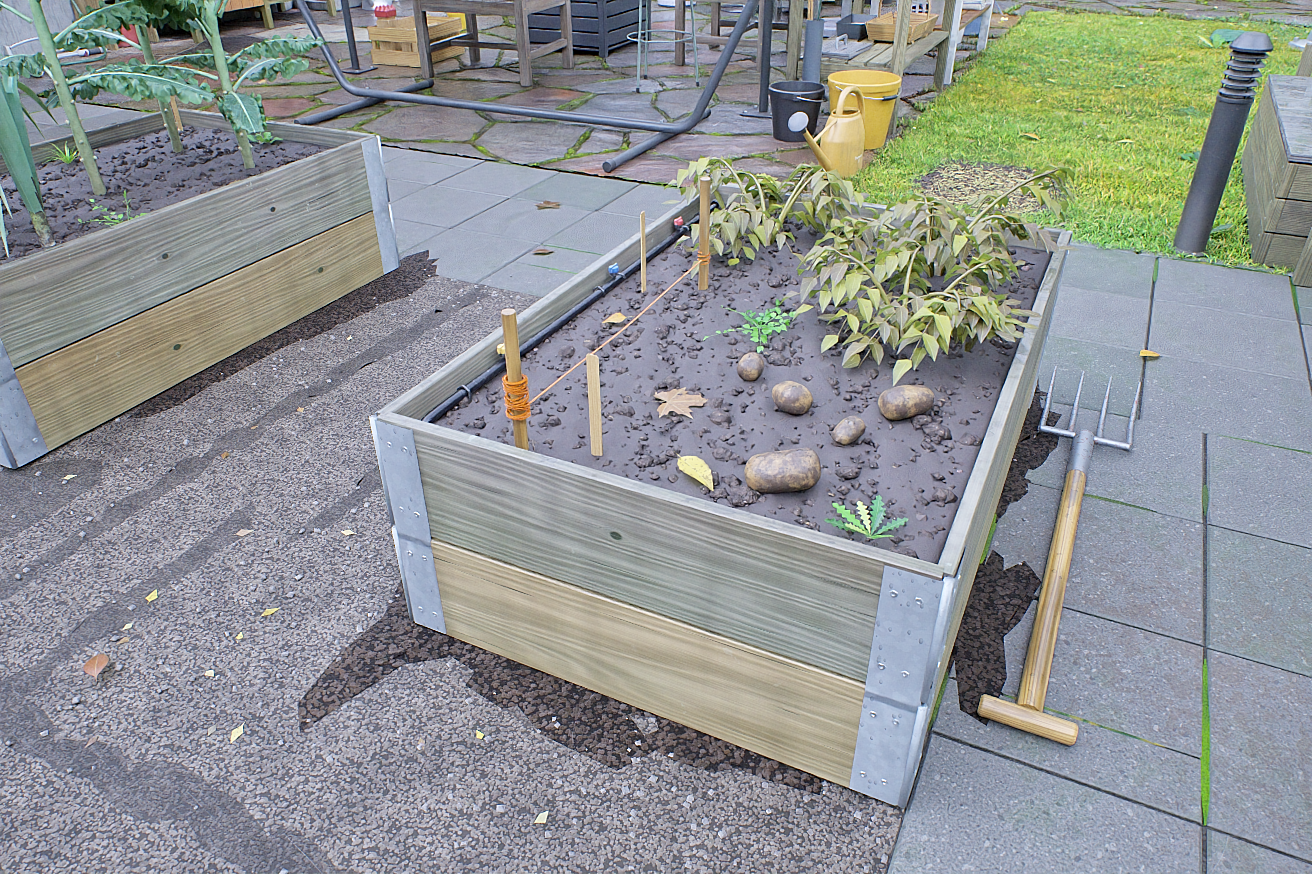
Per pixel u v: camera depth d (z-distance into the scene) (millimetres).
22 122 1910
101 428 2038
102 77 2130
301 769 1277
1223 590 1563
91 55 5761
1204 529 1711
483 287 2668
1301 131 2778
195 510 1784
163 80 2156
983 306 1400
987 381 1462
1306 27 6156
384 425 1294
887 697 1122
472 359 1456
